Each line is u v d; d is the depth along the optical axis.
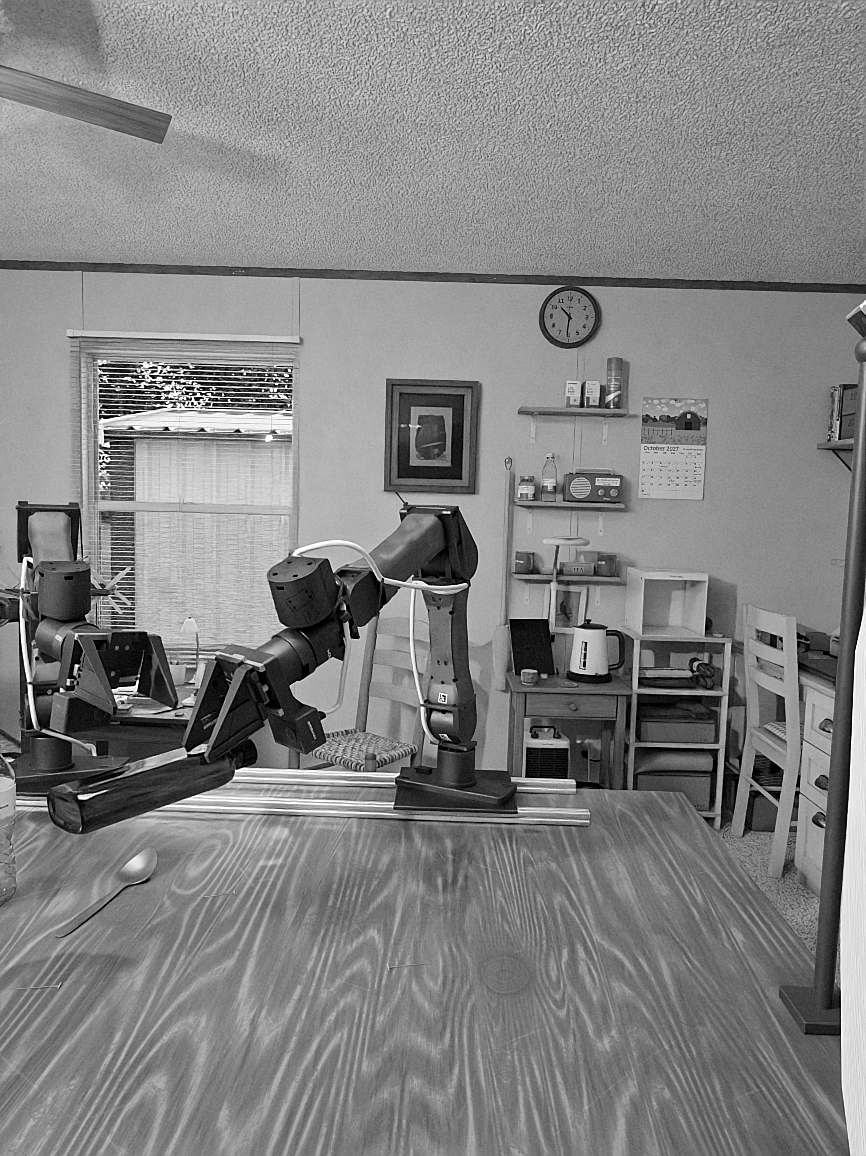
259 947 0.884
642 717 3.396
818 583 3.601
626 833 1.224
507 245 3.184
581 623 3.590
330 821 1.239
